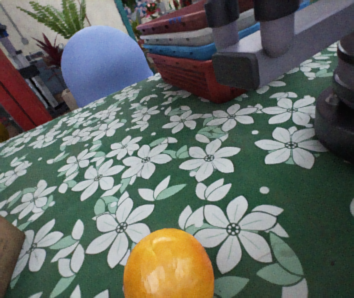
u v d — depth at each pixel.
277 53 0.123
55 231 0.336
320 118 0.297
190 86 0.599
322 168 0.278
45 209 0.391
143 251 0.170
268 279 0.198
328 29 0.148
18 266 0.302
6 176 0.560
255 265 0.211
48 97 3.804
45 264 0.291
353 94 0.246
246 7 0.421
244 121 0.423
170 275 0.154
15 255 0.310
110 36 0.995
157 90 0.748
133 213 0.317
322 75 0.474
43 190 0.447
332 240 0.208
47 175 0.494
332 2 0.165
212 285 0.173
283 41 0.117
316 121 0.316
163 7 3.816
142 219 0.302
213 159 0.359
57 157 0.557
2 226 0.311
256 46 0.133
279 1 0.105
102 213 0.336
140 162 0.419
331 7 0.154
